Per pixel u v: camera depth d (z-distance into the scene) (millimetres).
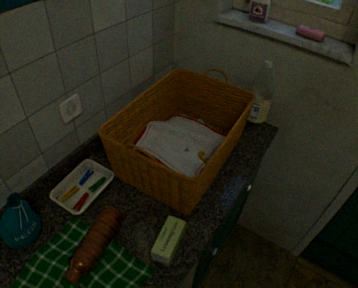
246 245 1707
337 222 1299
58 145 879
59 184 882
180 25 1190
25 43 623
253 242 1723
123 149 777
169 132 1037
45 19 640
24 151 763
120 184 939
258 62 1079
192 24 1152
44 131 802
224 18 1028
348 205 1199
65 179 899
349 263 1409
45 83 732
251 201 1611
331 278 1527
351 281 1484
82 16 736
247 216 1720
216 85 1070
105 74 934
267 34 965
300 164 1243
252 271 1575
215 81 1061
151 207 877
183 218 851
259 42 1024
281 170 1336
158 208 875
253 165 1026
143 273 712
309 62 949
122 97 1075
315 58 926
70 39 739
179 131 1034
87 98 909
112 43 893
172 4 1074
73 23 721
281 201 1459
